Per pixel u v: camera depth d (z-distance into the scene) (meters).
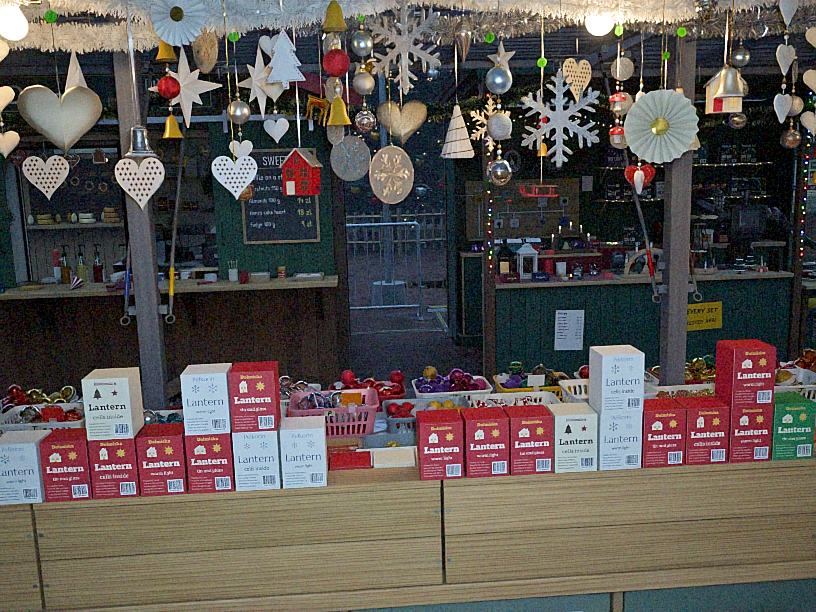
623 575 1.406
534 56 3.338
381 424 2.267
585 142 7.650
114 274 5.646
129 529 1.328
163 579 1.348
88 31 1.804
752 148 7.606
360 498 1.350
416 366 6.714
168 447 1.307
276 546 1.354
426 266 13.560
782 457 1.396
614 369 1.343
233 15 1.478
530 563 1.395
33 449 1.289
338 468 1.415
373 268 13.500
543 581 1.396
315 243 5.528
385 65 1.433
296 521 1.348
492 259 5.486
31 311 5.503
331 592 1.373
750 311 5.724
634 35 2.542
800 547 1.431
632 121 1.485
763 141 7.759
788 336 5.791
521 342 5.633
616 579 1.406
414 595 1.381
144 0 1.465
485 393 2.494
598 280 5.574
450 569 1.386
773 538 1.424
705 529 1.410
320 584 1.372
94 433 1.293
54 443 1.291
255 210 5.444
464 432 1.362
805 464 1.401
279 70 1.392
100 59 3.108
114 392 1.284
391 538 1.367
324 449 1.328
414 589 1.379
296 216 5.473
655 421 1.365
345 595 1.371
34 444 1.288
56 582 1.334
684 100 1.433
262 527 1.345
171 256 2.296
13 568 1.324
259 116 5.337
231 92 3.316
